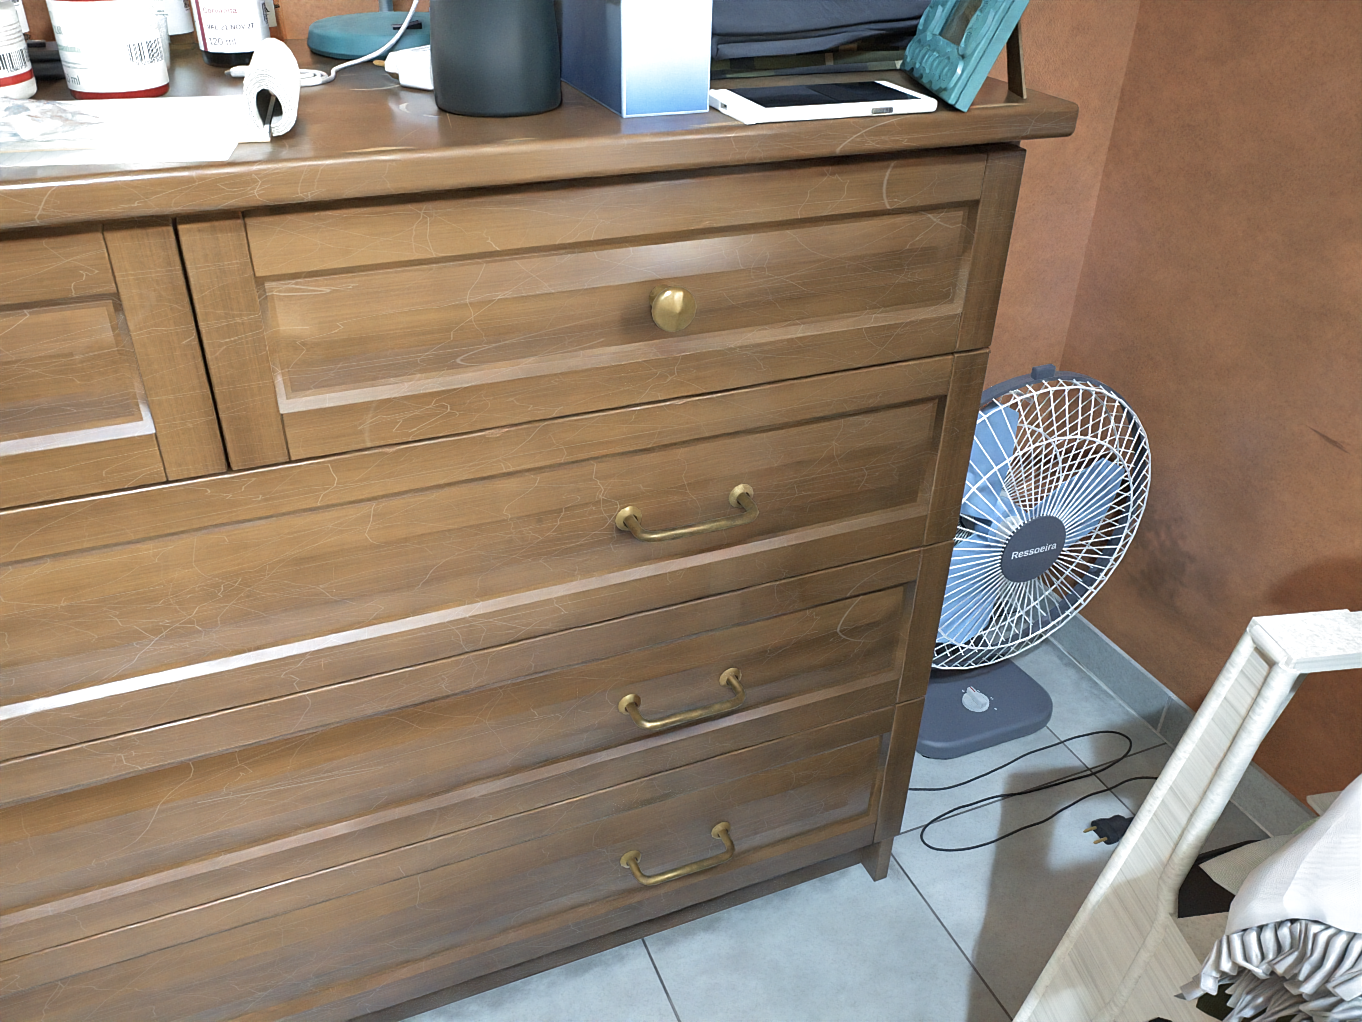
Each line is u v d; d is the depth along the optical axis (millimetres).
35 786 751
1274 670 638
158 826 810
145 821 803
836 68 857
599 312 740
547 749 931
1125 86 1343
